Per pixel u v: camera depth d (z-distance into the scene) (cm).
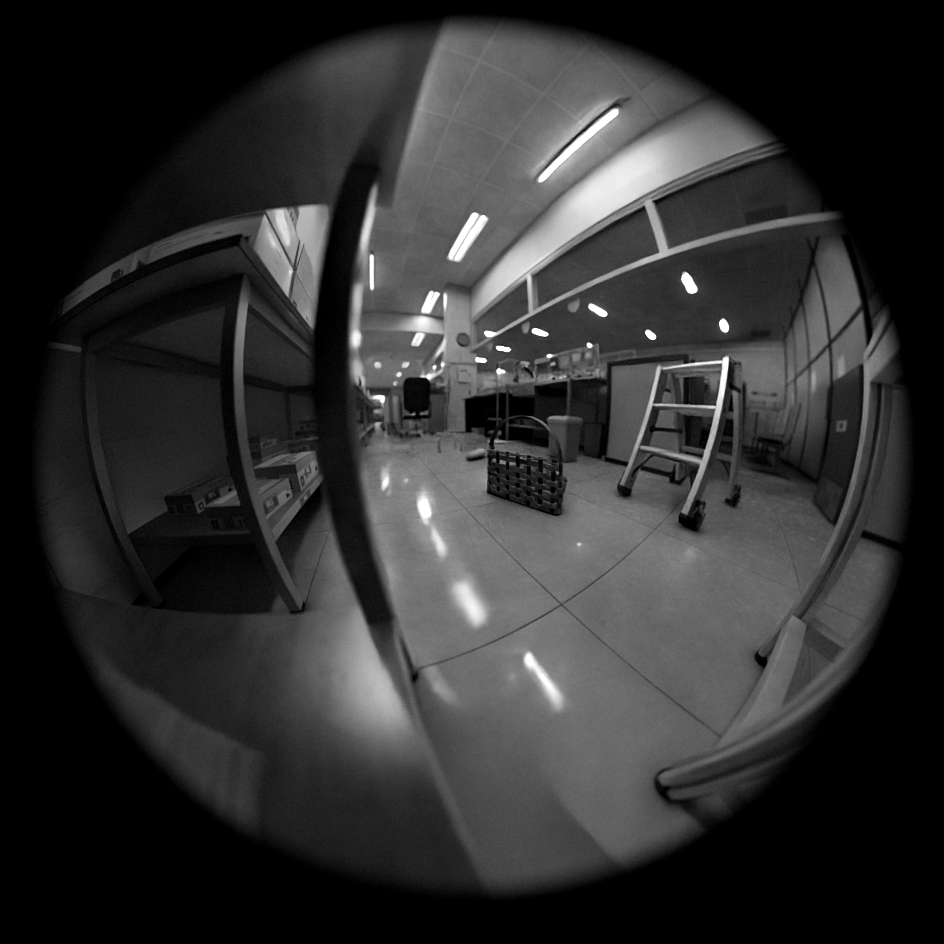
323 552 56.0
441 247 250.2
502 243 240.9
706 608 26.0
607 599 38.8
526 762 10.8
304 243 107.3
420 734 8.0
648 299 272.4
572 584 45.9
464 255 273.6
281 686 8.4
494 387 431.4
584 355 741.6
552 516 83.6
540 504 88.3
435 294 409.1
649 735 9.2
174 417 32.6
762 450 162.7
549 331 542.4
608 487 113.2
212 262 10.3
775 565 23.9
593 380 175.4
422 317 514.5
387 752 6.1
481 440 323.4
